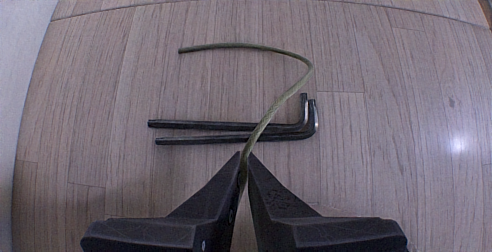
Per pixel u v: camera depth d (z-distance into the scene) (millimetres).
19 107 181
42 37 206
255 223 99
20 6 167
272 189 86
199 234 51
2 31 151
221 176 96
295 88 118
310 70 133
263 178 94
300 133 163
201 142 165
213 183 90
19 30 172
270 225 70
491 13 1255
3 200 153
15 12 162
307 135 163
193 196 81
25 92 189
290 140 165
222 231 78
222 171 100
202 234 54
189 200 78
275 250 65
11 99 171
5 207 154
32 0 181
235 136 165
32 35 191
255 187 93
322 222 50
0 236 140
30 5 180
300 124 164
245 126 166
